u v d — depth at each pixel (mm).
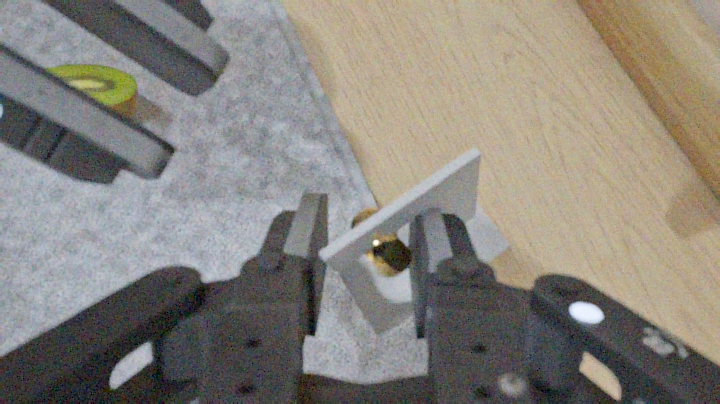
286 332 77
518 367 71
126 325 86
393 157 340
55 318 293
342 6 382
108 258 306
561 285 97
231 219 317
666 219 329
